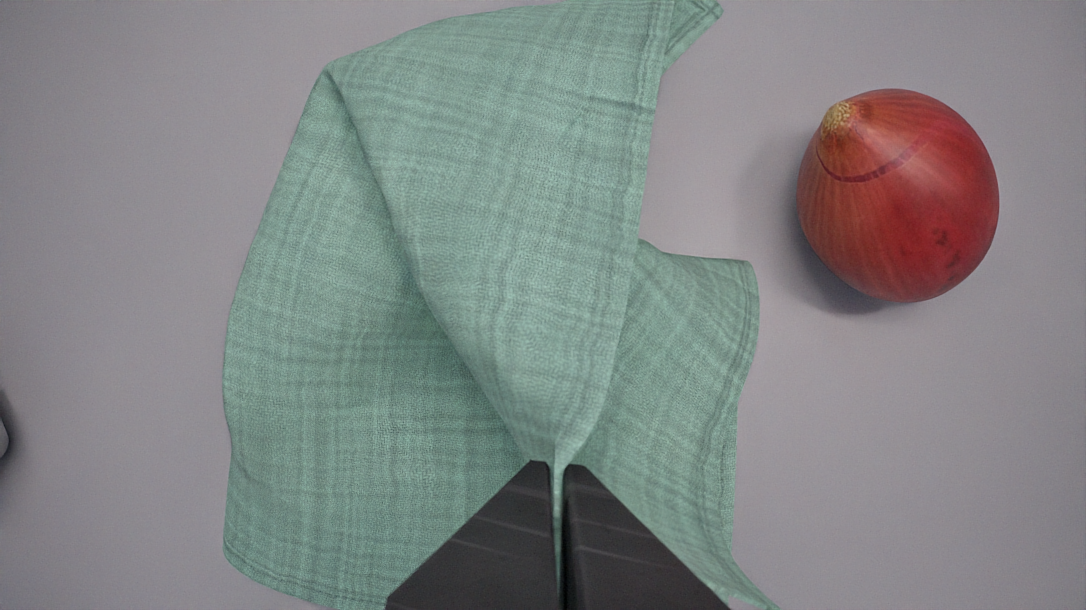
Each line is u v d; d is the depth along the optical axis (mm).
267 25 287
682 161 291
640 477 219
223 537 270
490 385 186
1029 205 297
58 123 281
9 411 273
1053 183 298
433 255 199
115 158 281
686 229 289
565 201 207
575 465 163
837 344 289
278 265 237
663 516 208
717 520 222
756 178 292
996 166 297
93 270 278
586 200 208
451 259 196
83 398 275
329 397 254
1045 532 289
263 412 242
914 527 286
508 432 279
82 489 273
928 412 289
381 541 274
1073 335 294
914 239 227
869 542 285
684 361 245
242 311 237
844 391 288
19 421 273
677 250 289
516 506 144
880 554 285
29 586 268
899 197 223
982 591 286
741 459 285
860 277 248
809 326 289
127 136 282
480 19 257
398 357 264
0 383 273
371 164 215
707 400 250
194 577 273
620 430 227
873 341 290
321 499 264
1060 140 300
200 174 282
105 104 282
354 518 270
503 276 189
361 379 259
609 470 213
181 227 281
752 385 287
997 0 303
